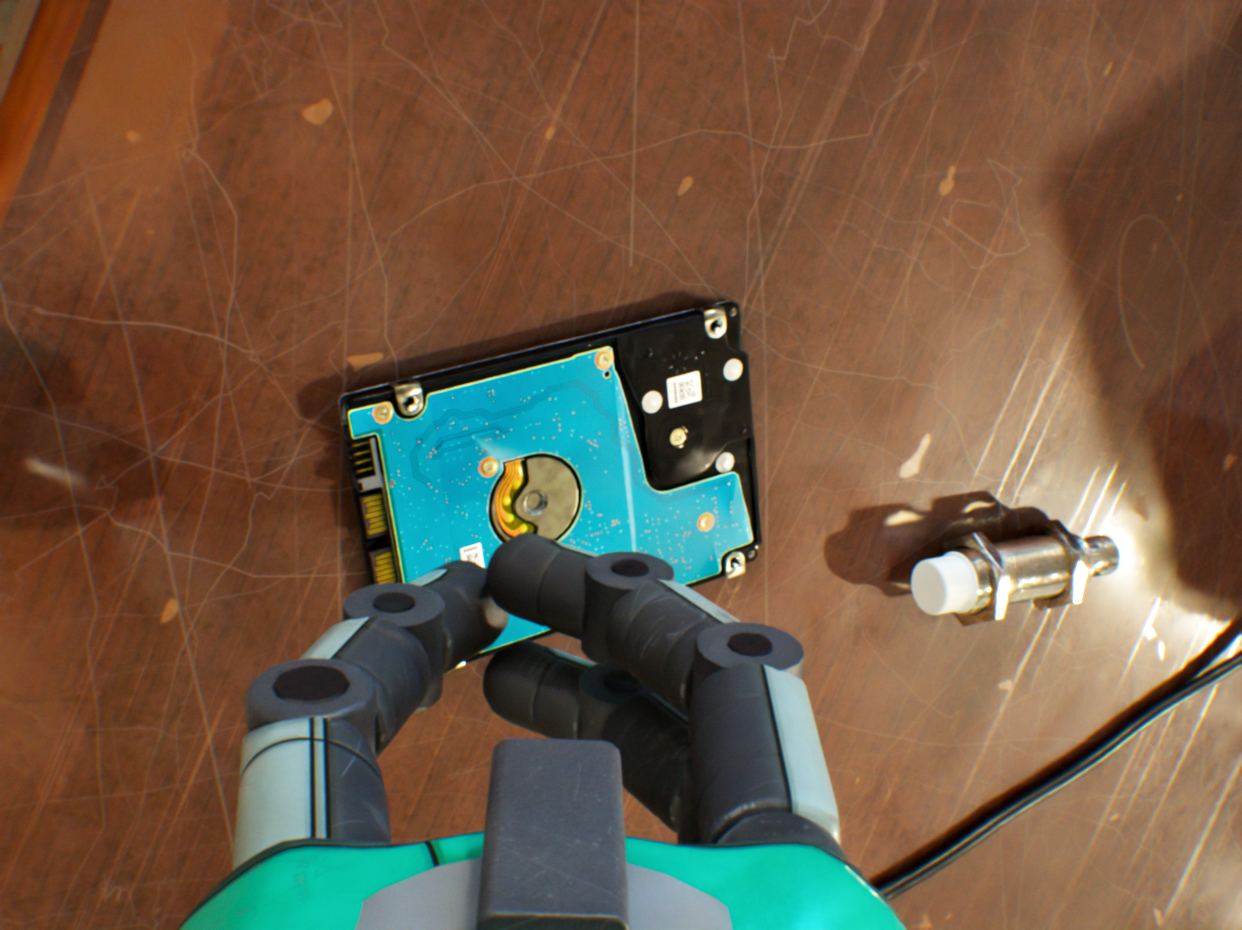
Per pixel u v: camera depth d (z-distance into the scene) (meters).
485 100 0.301
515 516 0.325
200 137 0.276
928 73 0.353
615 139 0.317
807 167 0.343
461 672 0.336
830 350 0.362
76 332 0.275
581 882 0.136
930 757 0.420
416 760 0.337
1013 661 0.426
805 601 0.381
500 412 0.315
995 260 0.380
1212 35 0.395
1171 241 0.409
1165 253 0.409
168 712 0.304
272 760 0.210
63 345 0.274
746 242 0.341
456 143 0.300
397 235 0.300
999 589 0.380
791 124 0.338
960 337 0.381
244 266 0.286
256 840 0.194
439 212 0.303
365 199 0.294
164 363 0.284
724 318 0.336
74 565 0.286
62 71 0.261
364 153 0.292
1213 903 0.511
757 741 0.201
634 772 0.248
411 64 0.291
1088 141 0.384
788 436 0.363
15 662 0.286
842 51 0.339
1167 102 0.394
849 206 0.352
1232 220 0.419
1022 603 0.421
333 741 0.213
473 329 0.314
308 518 0.307
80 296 0.273
